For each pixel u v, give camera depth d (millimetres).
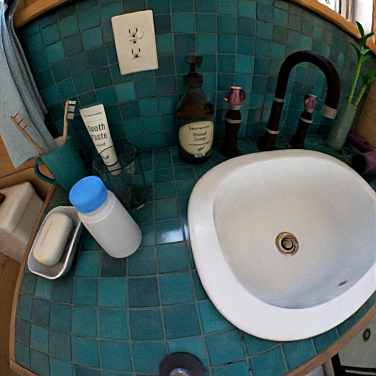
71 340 100
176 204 250
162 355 102
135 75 249
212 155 339
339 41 191
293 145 354
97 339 109
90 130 247
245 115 346
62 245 171
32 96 189
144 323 129
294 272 260
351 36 168
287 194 381
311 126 389
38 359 62
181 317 135
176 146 373
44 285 145
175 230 217
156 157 346
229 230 344
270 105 332
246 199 358
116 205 155
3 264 376
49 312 119
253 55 246
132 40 197
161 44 217
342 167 279
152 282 165
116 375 78
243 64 259
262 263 288
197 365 90
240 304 132
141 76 253
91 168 334
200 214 221
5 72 108
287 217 361
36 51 153
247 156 314
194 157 302
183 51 232
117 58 219
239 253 308
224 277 157
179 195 263
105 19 161
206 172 287
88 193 126
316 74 272
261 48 234
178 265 180
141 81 260
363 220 221
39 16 104
